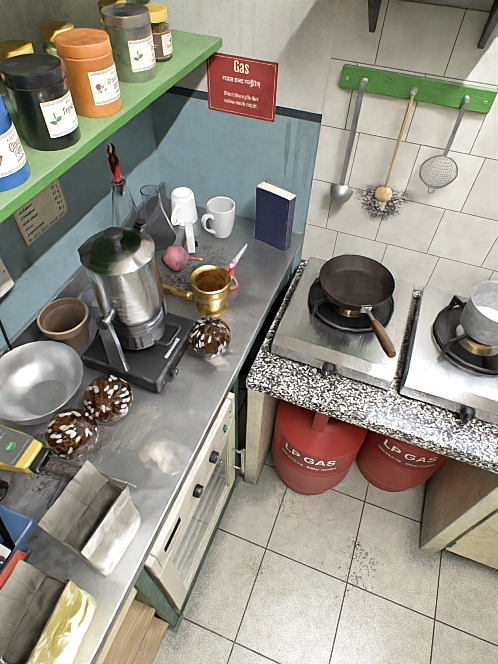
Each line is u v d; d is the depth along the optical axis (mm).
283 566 1554
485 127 981
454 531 1387
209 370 1036
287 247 1313
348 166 1162
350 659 1389
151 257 814
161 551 956
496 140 992
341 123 1089
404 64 951
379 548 1600
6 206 594
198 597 1486
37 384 986
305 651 1400
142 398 983
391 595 1505
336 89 1036
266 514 1665
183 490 1019
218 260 1284
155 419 950
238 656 1387
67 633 626
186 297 1160
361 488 1738
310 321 1179
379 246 1306
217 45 1019
